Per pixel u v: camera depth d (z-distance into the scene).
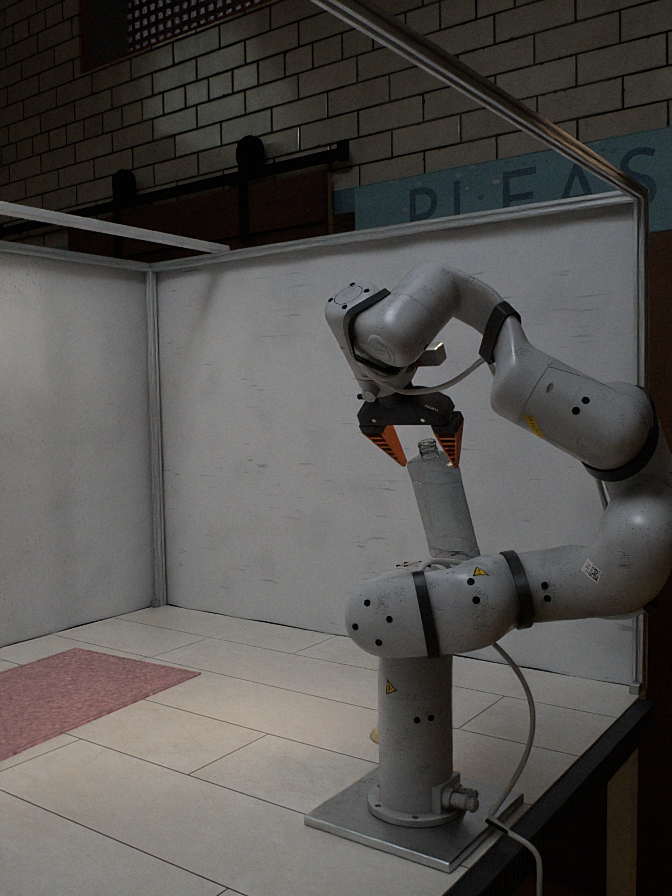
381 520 1.868
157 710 1.486
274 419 2.021
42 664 1.748
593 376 1.570
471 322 1.027
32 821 1.092
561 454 1.618
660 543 0.864
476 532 1.734
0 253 1.872
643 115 2.240
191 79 3.195
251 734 1.372
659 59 2.206
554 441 0.923
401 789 1.053
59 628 2.018
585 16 2.312
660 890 2.321
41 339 1.961
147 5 3.671
